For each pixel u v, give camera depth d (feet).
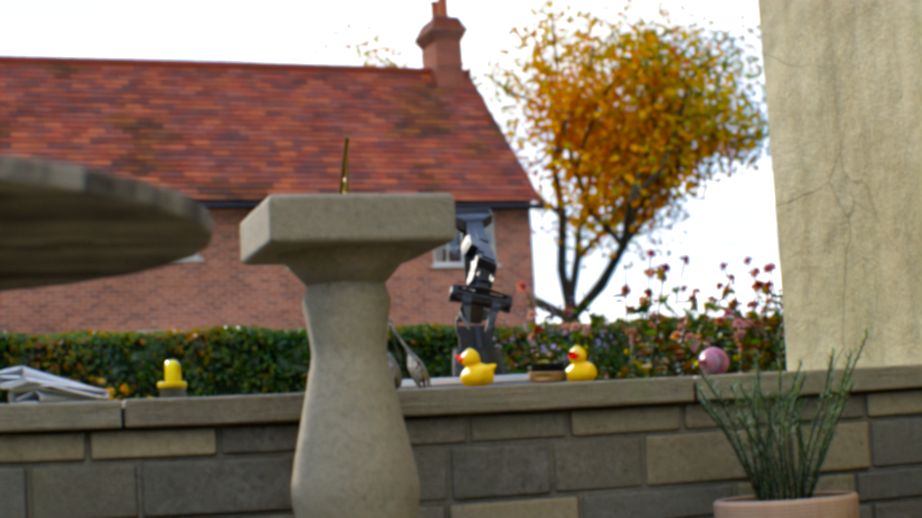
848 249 13.763
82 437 10.273
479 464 11.057
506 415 11.182
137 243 5.763
